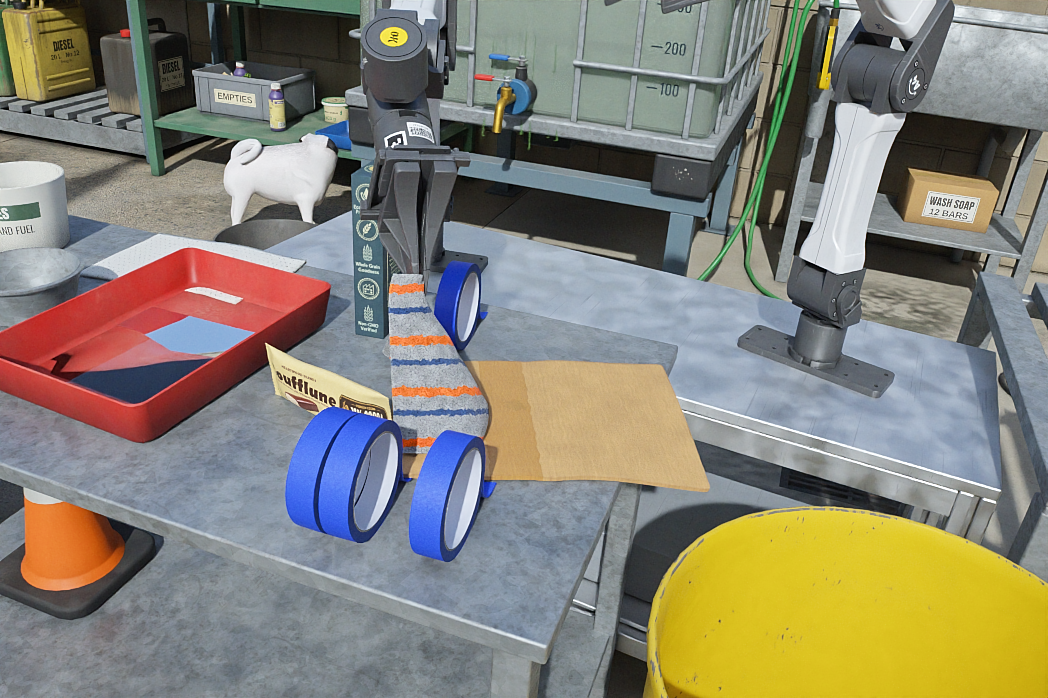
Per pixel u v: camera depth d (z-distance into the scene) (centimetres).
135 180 331.7
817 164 317.5
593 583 130.9
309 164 276.0
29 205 107.2
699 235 317.1
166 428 77.7
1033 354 105.1
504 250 141.7
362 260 93.3
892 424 100.8
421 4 90.3
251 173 271.9
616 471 77.0
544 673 111.8
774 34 304.0
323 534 67.6
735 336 118.9
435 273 131.4
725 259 297.1
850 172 98.0
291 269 111.8
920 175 272.6
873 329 124.0
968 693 78.3
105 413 75.2
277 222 227.9
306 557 65.1
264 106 329.9
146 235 120.3
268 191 276.3
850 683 86.4
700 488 77.7
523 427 82.2
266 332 87.3
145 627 113.7
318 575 63.9
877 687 85.1
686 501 134.2
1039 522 81.4
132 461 74.1
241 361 85.1
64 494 71.0
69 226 121.5
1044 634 70.6
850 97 97.3
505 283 129.8
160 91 355.1
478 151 362.5
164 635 112.7
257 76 357.6
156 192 320.7
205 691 105.4
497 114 198.8
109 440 76.6
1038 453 85.7
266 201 319.2
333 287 108.8
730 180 312.4
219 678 107.3
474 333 100.1
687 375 108.1
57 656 108.2
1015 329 111.5
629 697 130.2
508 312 105.7
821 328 107.9
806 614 83.6
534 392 88.2
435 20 85.1
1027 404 93.7
